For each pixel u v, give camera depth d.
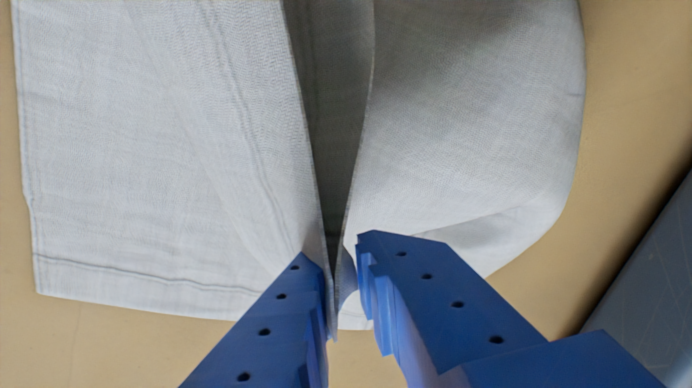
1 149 0.181
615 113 0.208
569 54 0.139
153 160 0.188
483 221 0.181
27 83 0.168
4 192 0.189
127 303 0.219
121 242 0.204
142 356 0.239
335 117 0.116
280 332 0.083
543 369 0.056
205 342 0.240
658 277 0.218
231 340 0.082
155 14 0.112
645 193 0.231
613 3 0.185
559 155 0.147
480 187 0.144
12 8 0.157
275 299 0.092
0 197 0.190
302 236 0.105
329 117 0.118
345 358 0.260
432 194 0.143
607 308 0.240
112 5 0.160
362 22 0.114
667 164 0.225
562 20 0.134
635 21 0.189
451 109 0.134
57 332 0.225
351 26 0.116
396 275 0.094
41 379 0.237
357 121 0.110
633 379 0.054
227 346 0.081
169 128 0.182
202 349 0.242
